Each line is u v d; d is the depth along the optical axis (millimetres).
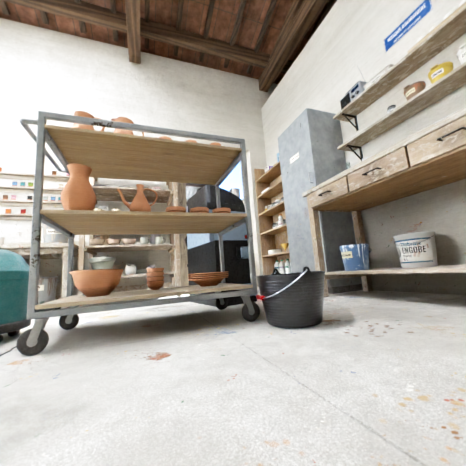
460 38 1585
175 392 543
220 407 470
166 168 1522
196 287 1368
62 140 1145
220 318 1377
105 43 3430
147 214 1130
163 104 3583
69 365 771
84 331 1285
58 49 3195
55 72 3135
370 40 2202
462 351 659
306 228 2418
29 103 2973
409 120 1891
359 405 444
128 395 545
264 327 1090
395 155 1368
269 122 3942
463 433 356
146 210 1219
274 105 3788
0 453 384
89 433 419
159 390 558
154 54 3766
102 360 797
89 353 885
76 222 1177
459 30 1535
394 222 2013
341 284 2186
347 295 1971
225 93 3996
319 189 1955
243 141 1381
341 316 1203
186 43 3532
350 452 335
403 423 387
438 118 1707
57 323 1608
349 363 633
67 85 3160
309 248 2379
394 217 2013
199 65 3910
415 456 321
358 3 2317
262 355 737
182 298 1122
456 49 1605
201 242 2096
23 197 2793
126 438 398
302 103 3135
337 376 565
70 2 3022
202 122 3759
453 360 606
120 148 1251
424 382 509
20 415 493
